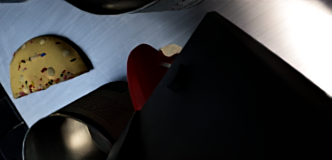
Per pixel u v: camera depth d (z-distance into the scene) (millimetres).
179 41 219
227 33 51
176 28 217
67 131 230
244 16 201
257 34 201
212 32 60
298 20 191
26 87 253
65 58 236
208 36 61
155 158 50
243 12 200
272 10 194
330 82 193
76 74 237
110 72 242
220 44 52
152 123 64
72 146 234
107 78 244
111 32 233
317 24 187
